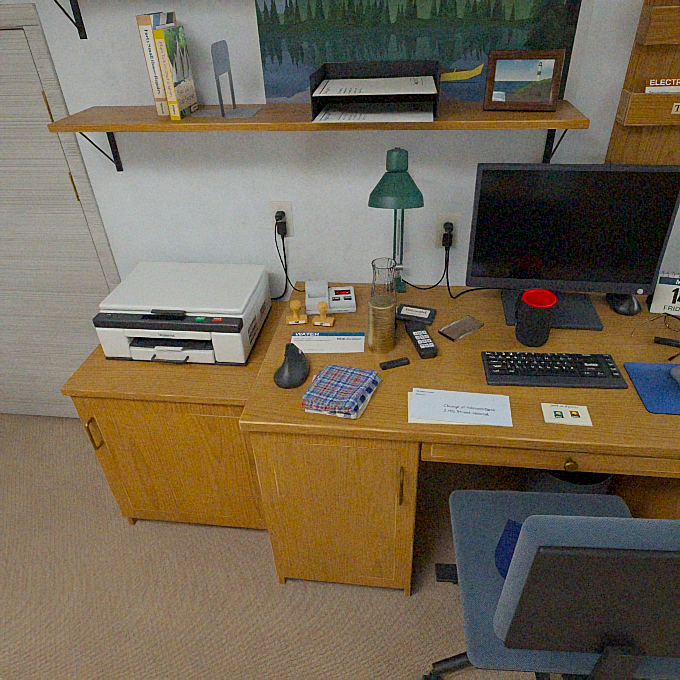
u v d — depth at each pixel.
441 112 1.298
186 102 1.361
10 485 2.027
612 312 1.531
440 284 1.725
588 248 1.390
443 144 1.475
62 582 1.688
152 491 1.694
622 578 0.760
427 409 1.211
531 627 0.876
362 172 1.548
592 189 1.314
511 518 1.328
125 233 1.761
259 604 1.606
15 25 1.426
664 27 1.201
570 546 0.741
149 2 1.364
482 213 1.388
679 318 1.421
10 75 1.515
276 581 1.665
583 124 1.189
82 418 1.538
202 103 1.492
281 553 1.526
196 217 1.696
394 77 1.357
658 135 1.388
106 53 1.447
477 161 1.490
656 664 1.045
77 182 1.664
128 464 1.631
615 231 1.357
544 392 1.252
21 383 2.239
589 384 1.253
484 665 1.074
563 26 1.283
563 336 1.440
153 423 1.510
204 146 1.561
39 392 2.257
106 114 1.423
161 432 1.528
